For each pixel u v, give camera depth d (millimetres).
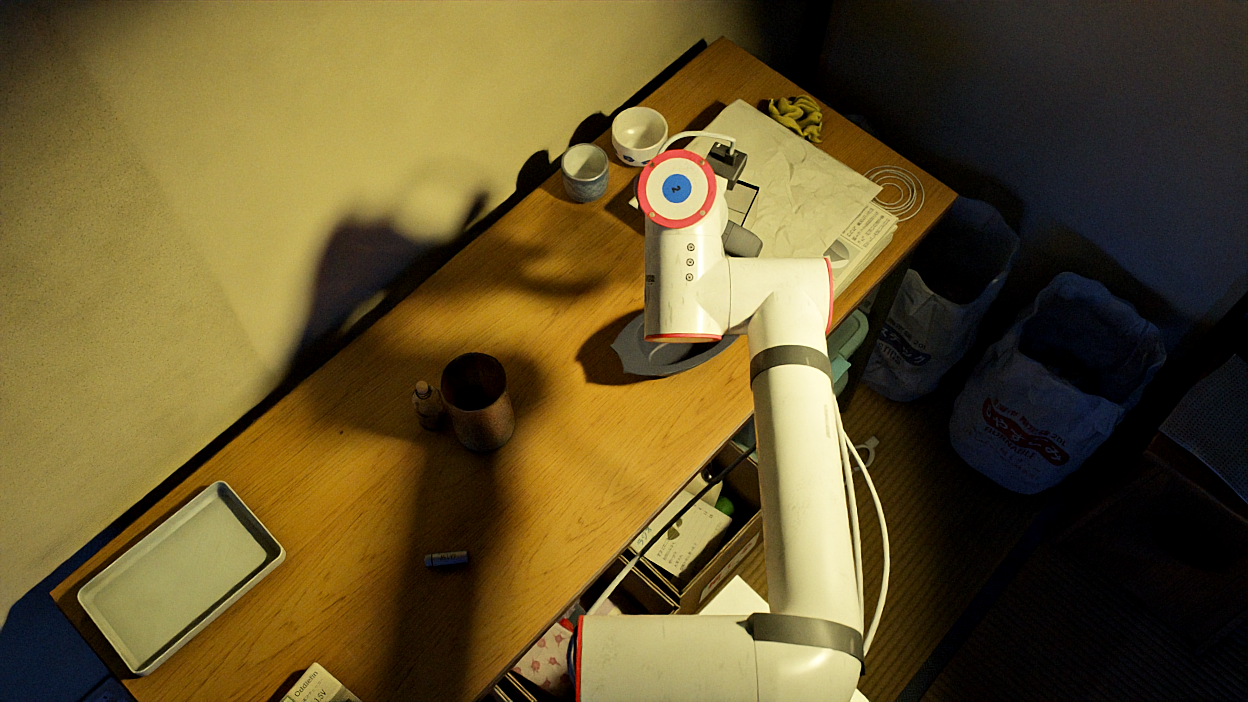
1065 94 1856
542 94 1601
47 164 1017
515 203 1741
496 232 1621
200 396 1420
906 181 1676
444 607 1345
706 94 1758
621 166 1684
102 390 1268
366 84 1290
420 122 1417
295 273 1412
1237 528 1795
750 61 1794
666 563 2033
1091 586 2141
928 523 2201
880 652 2074
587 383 1499
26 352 1142
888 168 1688
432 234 1608
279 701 1288
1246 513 1738
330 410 1475
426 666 1310
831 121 1733
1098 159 1898
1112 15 1690
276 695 1292
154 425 1384
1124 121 1806
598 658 841
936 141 2160
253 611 1340
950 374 2368
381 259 1546
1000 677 2054
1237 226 1785
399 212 1507
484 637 1328
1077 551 2176
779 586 912
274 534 1389
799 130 1680
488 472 1433
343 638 1325
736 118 1664
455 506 1410
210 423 1475
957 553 2171
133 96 1044
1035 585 2141
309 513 1403
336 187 1367
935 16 1947
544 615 1342
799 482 949
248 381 1482
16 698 1528
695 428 1468
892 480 2246
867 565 2157
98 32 972
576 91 1670
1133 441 2193
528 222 1630
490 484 1425
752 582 2137
